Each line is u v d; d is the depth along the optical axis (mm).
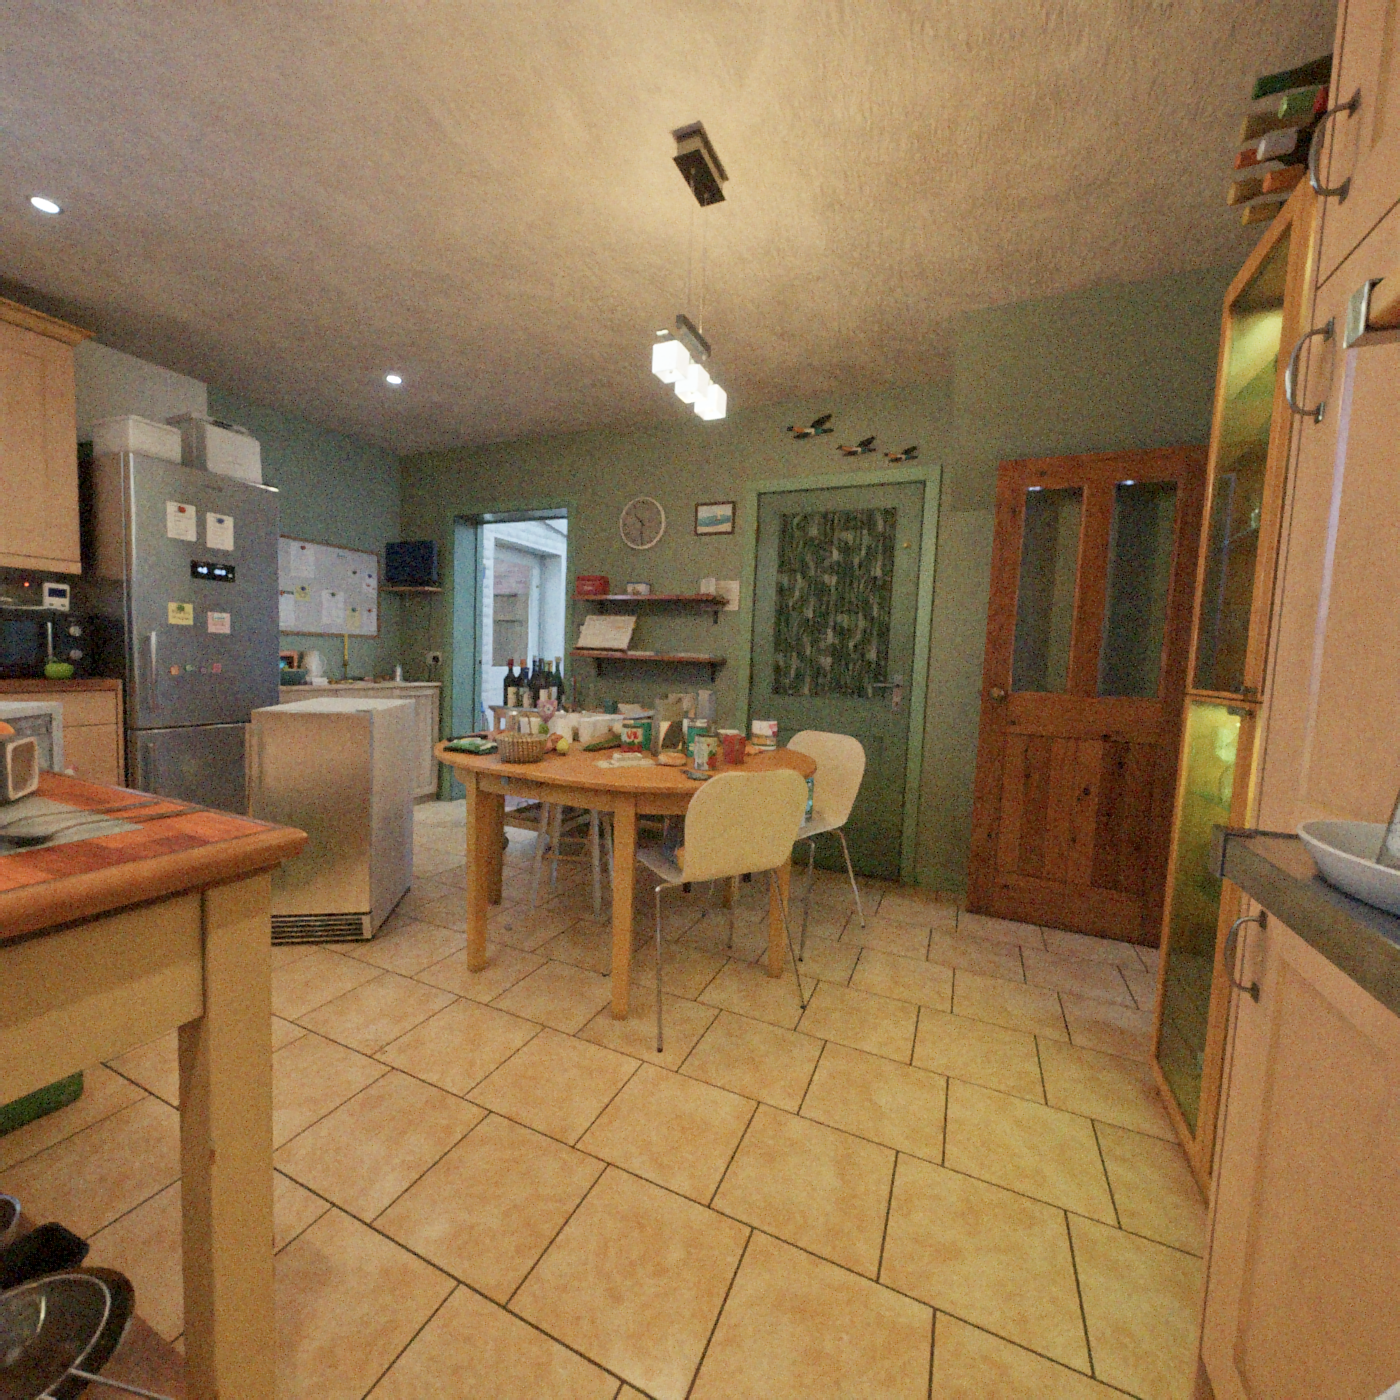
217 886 611
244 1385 674
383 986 1975
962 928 2594
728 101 1494
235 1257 657
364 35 1368
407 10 1310
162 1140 1338
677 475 3506
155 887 552
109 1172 1254
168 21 1354
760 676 3358
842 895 2906
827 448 3148
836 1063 1687
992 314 2311
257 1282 680
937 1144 1416
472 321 2549
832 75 1417
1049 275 2101
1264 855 431
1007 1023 1911
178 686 2694
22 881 494
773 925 2112
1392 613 590
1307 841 379
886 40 1332
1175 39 1306
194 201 1912
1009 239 1933
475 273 2221
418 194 1844
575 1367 945
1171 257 1986
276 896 2158
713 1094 1548
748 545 3332
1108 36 1305
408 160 1716
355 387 3255
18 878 500
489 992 1966
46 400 2495
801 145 1613
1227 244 1916
